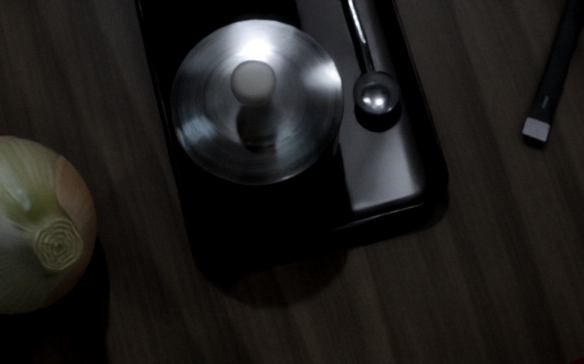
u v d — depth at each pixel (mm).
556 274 497
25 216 431
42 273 430
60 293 466
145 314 498
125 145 520
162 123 522
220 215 505
